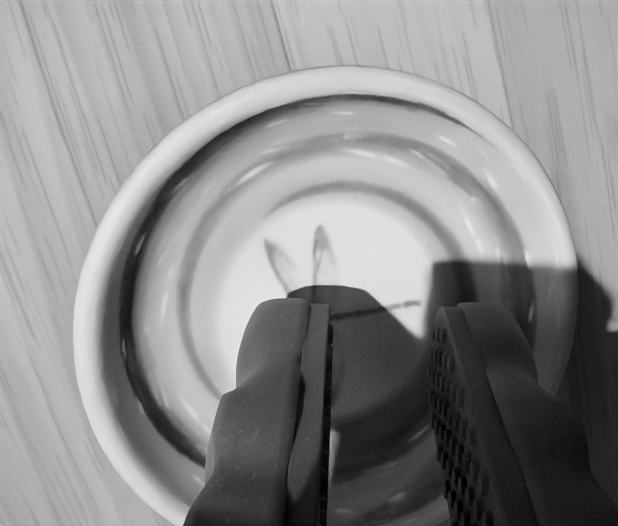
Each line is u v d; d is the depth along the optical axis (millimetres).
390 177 120
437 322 107
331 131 112
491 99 131
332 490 130
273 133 108
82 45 111
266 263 120
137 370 113
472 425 75
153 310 113
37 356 122
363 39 122
